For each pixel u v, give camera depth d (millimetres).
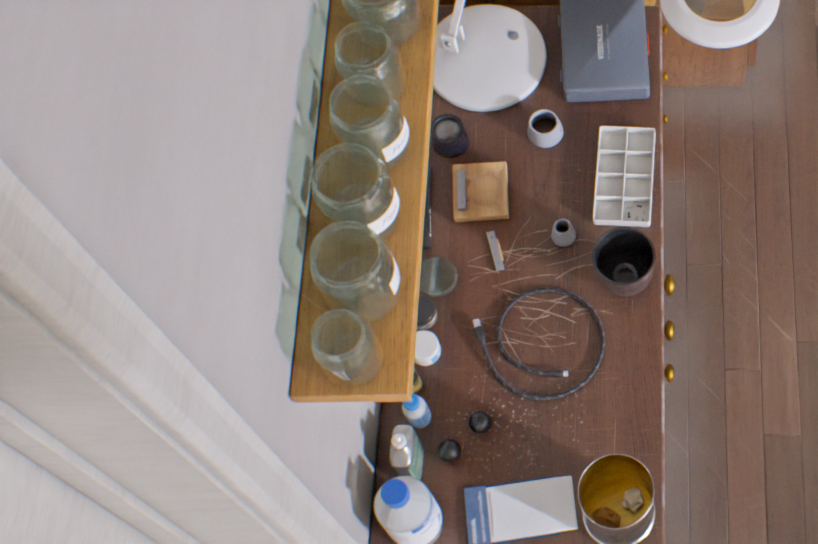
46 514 1209
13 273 880
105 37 1056
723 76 3074
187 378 1177
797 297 2921
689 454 2782
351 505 1853
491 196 2156
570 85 2207
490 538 1953
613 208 2161
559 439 2016
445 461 1984
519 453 2006
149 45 1144
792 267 2948
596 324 2087
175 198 1199
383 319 1582
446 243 2133
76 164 1003
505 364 2059
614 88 2208
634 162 2193
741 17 1853
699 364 2857
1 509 1129
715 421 2810
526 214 2156
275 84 1506
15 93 912
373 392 1548
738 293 2921
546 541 1957
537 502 1975
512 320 2086
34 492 1186
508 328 2081
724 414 2816
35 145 939
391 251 1616
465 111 2225
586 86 2207
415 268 1608
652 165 2174
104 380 1049
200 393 1209
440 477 1990
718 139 3066
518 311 2092
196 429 1203
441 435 2014
